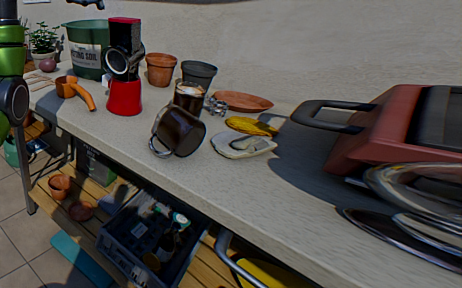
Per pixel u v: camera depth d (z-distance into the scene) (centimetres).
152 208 89.9
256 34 50.8
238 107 47.0
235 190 29.0
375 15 41.8
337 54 44.7
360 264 22.4
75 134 57.0
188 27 65.6
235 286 61.2
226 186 29.8
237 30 53.4
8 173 162.4
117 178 114.4
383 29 41.8
